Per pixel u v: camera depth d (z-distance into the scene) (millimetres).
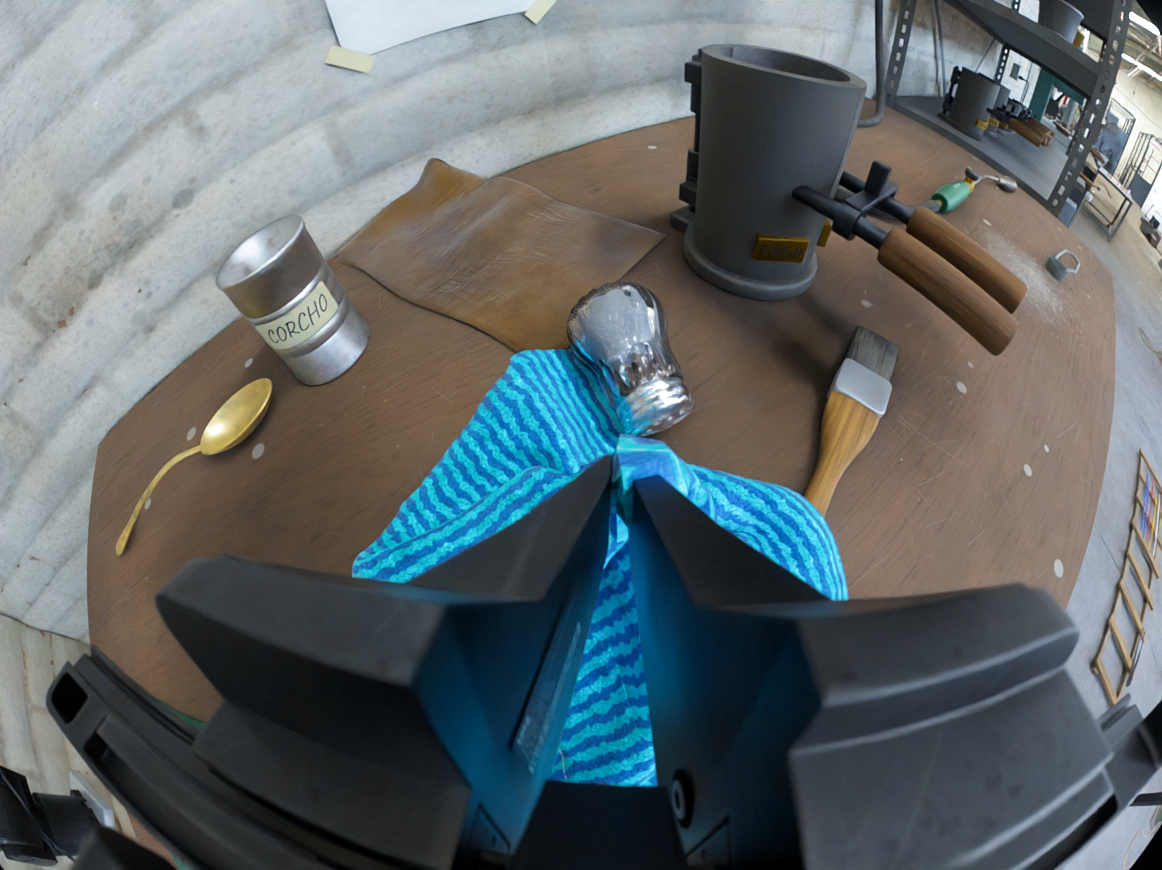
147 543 236
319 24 216
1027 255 302
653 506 67
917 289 171
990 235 321
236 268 230
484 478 213
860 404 214
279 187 311
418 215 395
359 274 359
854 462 213
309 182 327
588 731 139
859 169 393
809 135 173
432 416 262
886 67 568
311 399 285
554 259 325
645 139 447
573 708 147
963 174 408
